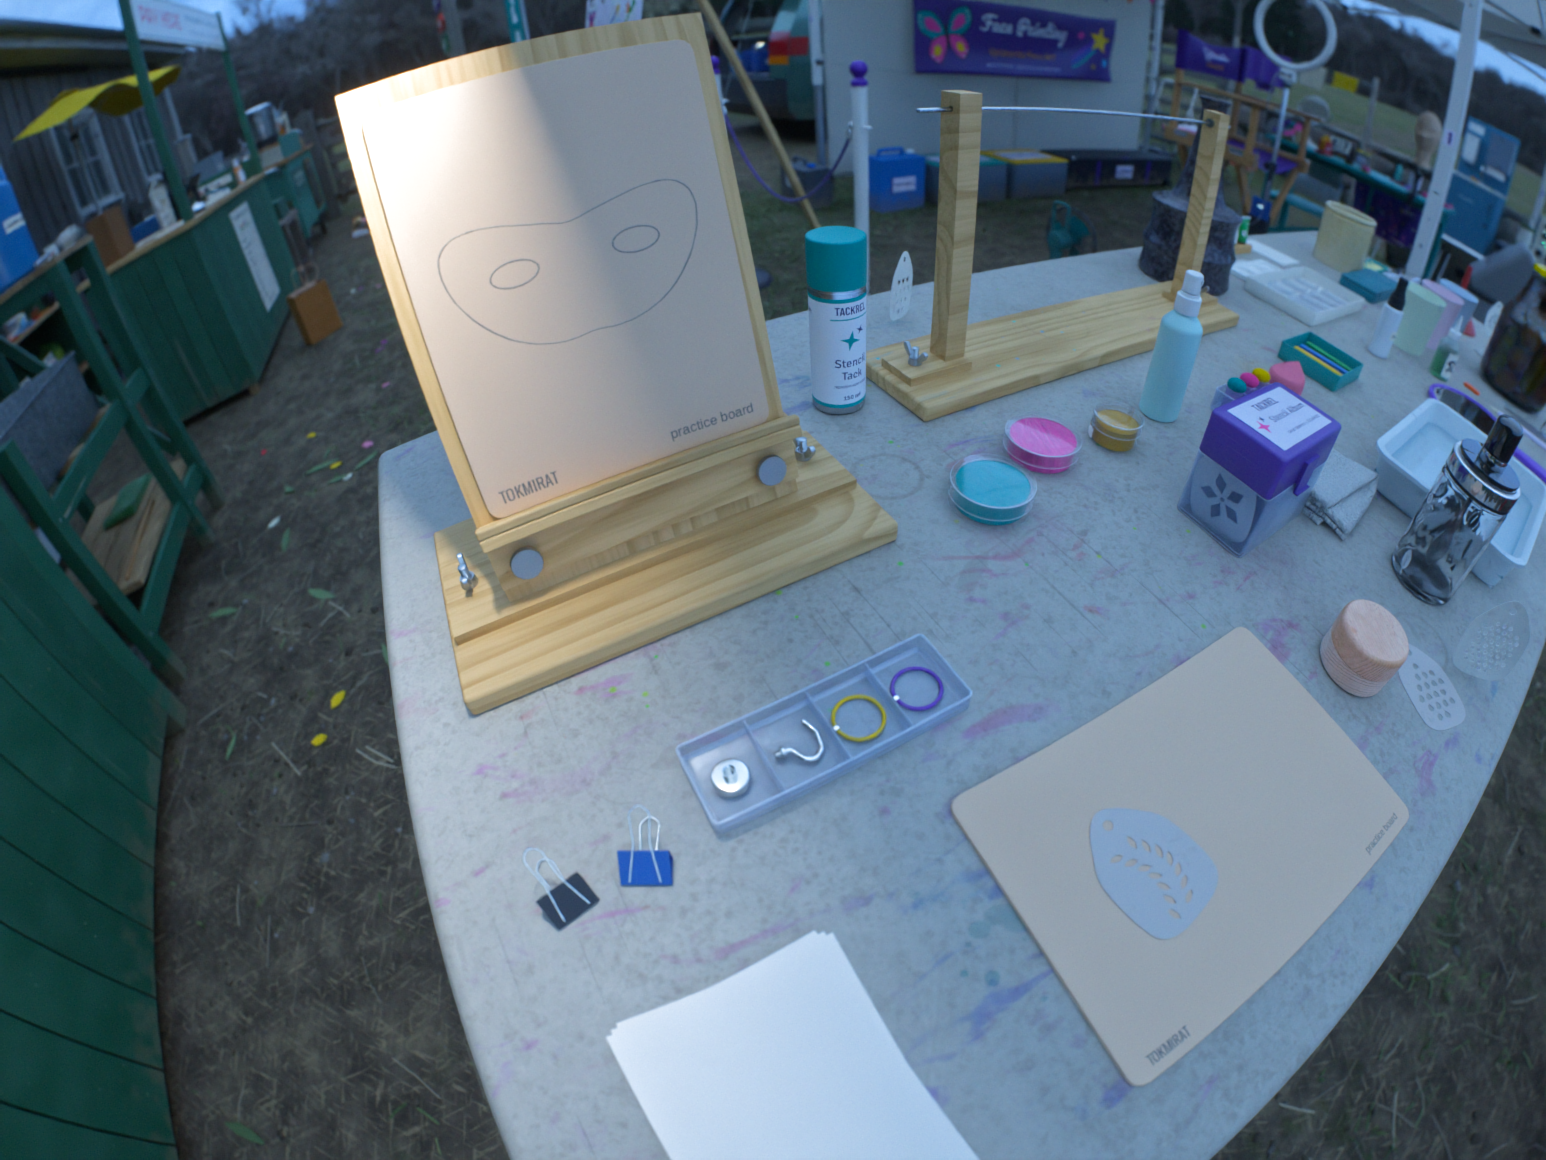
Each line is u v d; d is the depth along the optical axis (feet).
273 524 5.786
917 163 10.376
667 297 1.174
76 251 3.676
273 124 11.338
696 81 1.002
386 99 0.811
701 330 1.230
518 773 1.126
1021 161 11.012
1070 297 2.368
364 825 3.553
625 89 0.963
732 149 16.029
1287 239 3.234
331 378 8.077
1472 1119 1.496
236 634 4.753
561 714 1.211
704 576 1.360
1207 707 1.095
